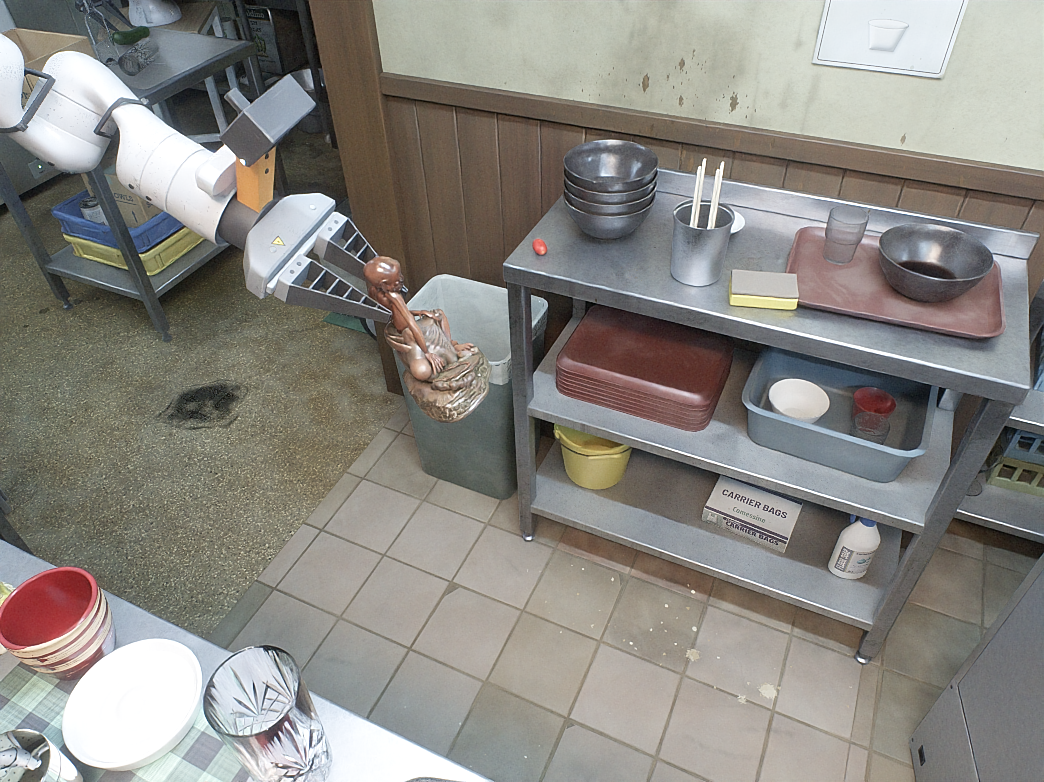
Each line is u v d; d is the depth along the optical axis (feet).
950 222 4.596
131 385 8.287
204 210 2.242
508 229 6.149
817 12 4.254
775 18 4.364
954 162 4.376
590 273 4.588
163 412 7.948
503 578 6.329
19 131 2.126
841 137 4.613
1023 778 3.732
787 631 5.895
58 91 2.188
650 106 5.004
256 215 2.273
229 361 8.535
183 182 2.230
